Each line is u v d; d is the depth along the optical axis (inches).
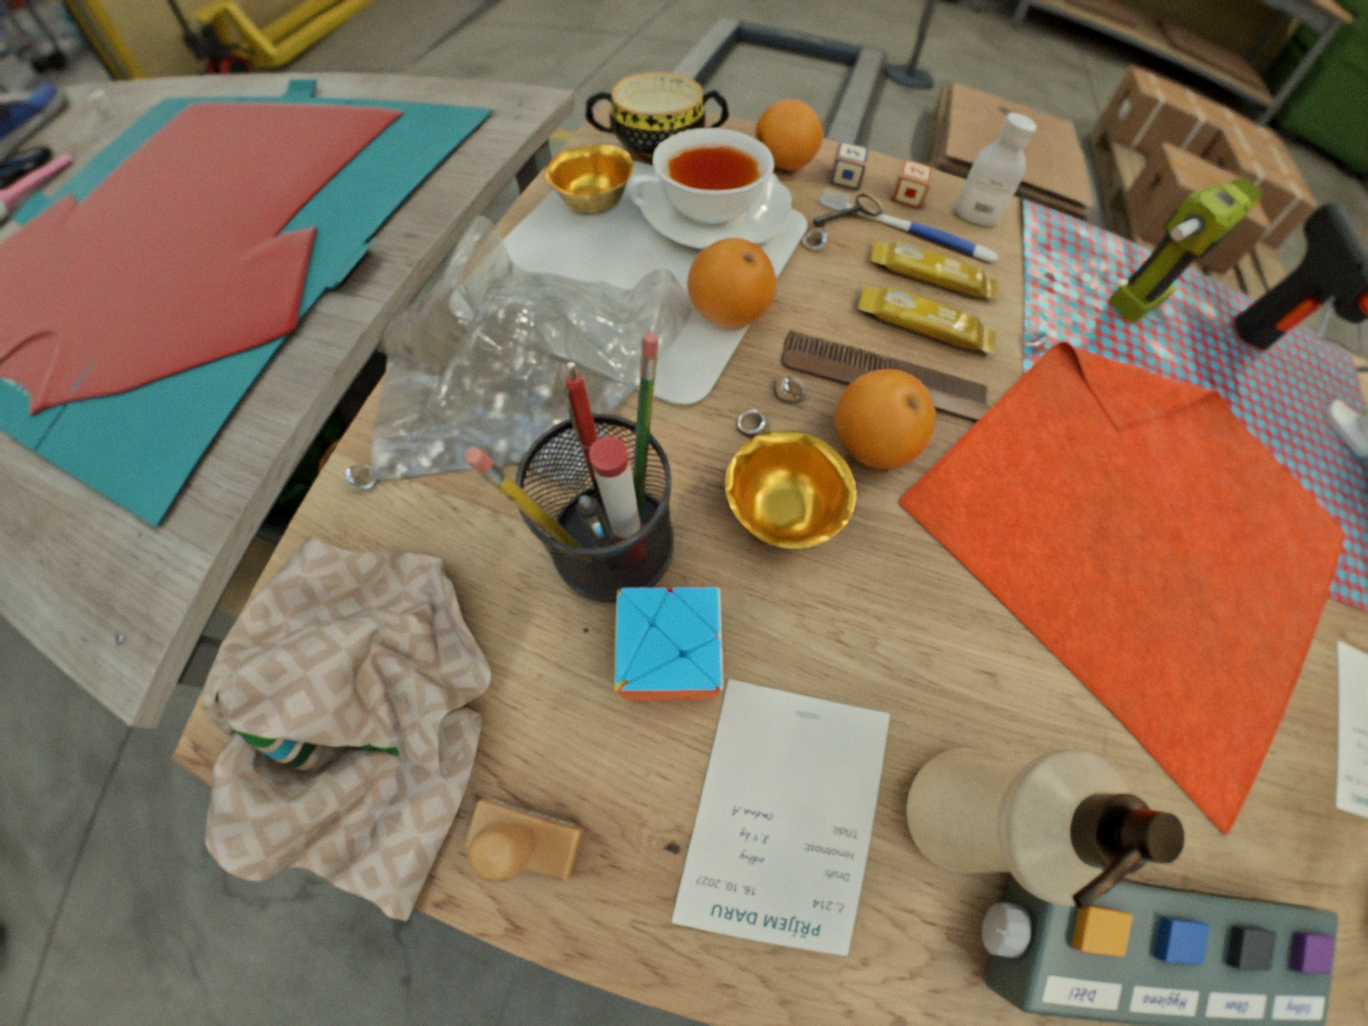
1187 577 15.03
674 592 12.08
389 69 87.62
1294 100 96.57
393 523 14.78
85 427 15.32
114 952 31.58
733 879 11.57
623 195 20.55
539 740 12.70
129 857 35.35
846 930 11.14
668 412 16.62
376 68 88.02
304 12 97.91
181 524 14.36
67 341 16.75
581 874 11.50
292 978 33.42
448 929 36.59
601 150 19.70
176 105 25.01
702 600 12.02
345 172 21.08
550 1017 34.38
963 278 18.82
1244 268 66.78
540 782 12.30
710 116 23.62
